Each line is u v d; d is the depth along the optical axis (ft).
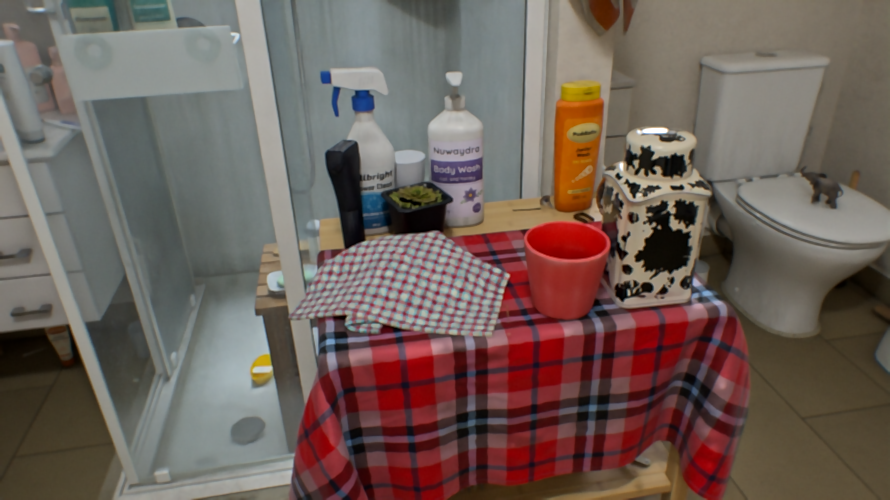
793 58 6.805
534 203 3.735
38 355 6.973
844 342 6.752
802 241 6.067
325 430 2.504
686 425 3.002
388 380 2.550
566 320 2.674
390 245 2.941
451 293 2.783
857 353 6.585
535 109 3.835
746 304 7.240
